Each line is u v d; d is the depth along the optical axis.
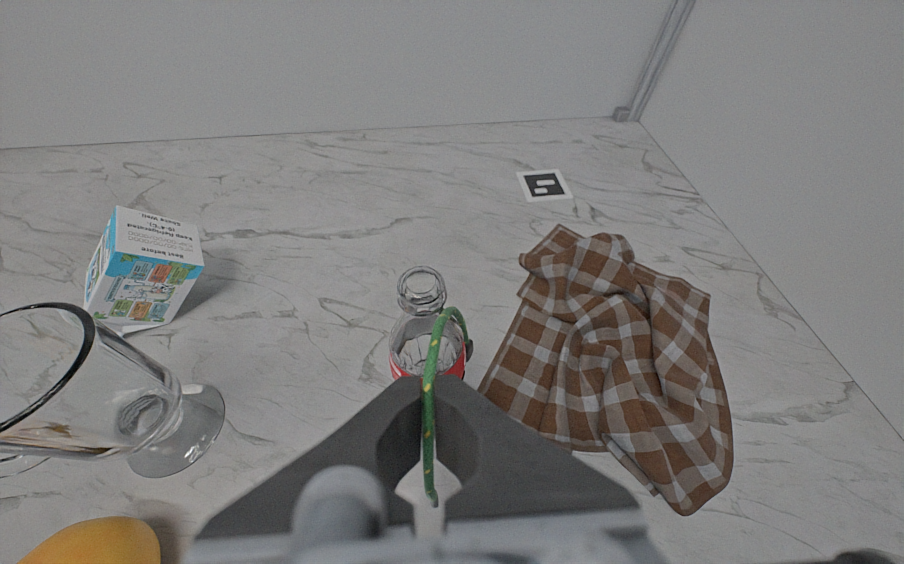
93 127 0.492
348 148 0.516
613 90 0.548
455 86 0.511
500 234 0.416
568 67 0.510
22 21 0.391
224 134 0.524
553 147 0.528
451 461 0.119
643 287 0.339
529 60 0.495
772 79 0.360
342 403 0.294
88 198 0.441
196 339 0.327
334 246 0.400
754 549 0.240
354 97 0.505
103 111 0.477
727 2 0.401
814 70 0.322
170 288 0.309
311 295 0.359
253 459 0.268
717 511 0.253
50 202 0.435
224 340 0.327
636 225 0.429
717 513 0.252
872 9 0.278
